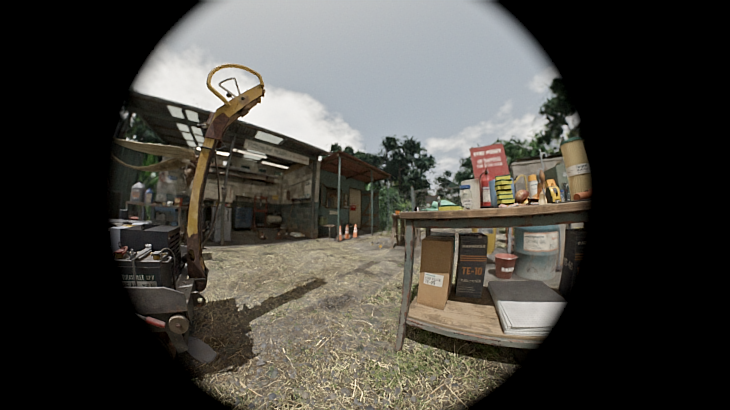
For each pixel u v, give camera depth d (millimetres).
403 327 570
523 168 1831
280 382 328
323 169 5502
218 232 2643
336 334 714
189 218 512
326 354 543
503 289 509
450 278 667
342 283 1498
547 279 631
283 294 1153
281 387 303
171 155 457
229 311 725
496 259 1137
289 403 237
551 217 245
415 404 226
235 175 4755
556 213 232
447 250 624
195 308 605
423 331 672
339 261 2297
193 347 317
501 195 559
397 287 1354
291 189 5774
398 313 914
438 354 462
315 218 4429
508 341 240
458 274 687
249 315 756
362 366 466
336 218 5825
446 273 605
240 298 932
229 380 251
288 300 1066
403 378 367
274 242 3391
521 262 945
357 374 417
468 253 675
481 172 1506
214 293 875
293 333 681
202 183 578
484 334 327
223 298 854
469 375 275
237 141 3598
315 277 1626
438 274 634
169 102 1289
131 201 732
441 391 252
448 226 533
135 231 241
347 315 925
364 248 3238
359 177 6782
